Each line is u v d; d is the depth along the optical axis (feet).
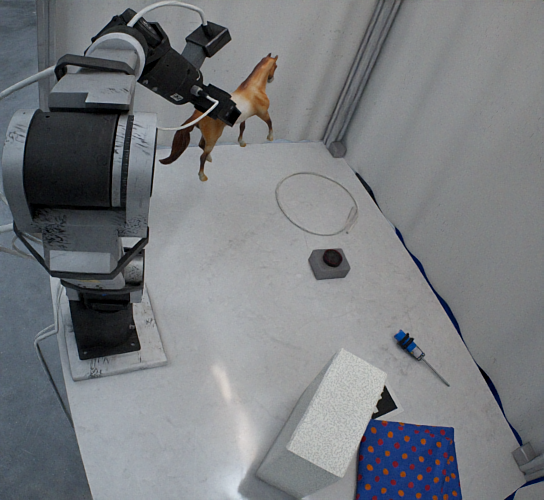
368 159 3.202
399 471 1.871
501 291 2.243
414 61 2.578
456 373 2.357
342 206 3.030
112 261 0.933
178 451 1.739
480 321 2.396
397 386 2.216
